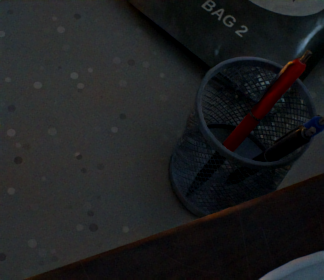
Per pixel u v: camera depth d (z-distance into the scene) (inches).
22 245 20.28
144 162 22.20
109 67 23.61
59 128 22.25
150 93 23.40
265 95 19.87
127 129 22.64
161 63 24.03
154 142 22.58
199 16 24.13
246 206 15.43
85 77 23.27
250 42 23.88
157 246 14.64
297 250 15.12
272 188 22.25
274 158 18.76
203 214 21.33
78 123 22.44
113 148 22.24
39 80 22.93
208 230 15.00
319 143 23.61
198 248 14.77
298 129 17.47
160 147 22.54
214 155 20.91
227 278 14.56
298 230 15.34
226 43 23.82
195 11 24.19
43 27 23.92
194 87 23.80
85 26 24.22
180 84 23.77
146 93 23.38
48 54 23.45
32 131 22.04
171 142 22.69
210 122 22.72
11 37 23.52
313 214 15.59
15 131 21.94
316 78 24.86
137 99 23.22
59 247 20.45
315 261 12.62
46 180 21.36
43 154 21.74
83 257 20.44
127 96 23.20
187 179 20.81
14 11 24.04
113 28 24.38
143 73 23.72
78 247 20.55
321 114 24.18
